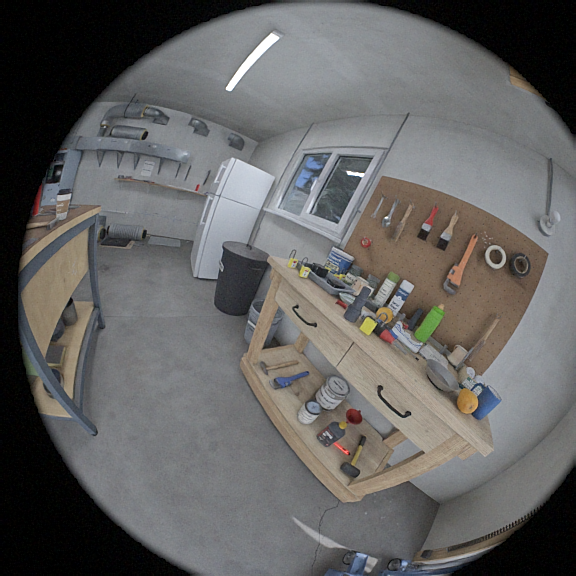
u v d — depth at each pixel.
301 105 1.118
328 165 1.319
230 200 1.628
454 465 0.574
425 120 0.699
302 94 0.917
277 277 0.879
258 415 0.927
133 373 0.619
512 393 0.465
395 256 0.946
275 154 1.968
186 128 1.458
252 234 2.141
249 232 2.035
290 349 1.394
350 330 0.542
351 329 0.539
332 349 0.624
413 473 0.379
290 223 1.616
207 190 2.552
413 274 0.879
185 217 2.561
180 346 1.033
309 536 0.312
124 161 1.007
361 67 0.430
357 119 1.084
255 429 0.830
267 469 0.631
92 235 0.368
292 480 0.620
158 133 1.157
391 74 0.413
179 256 2.136
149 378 0.681
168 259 1.901
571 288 0.240
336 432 0.698
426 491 0.624
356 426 0.953
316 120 1.372
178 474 0.360
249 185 1.658
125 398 0.468
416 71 0.297
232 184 1.525
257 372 1.030
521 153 0.302
